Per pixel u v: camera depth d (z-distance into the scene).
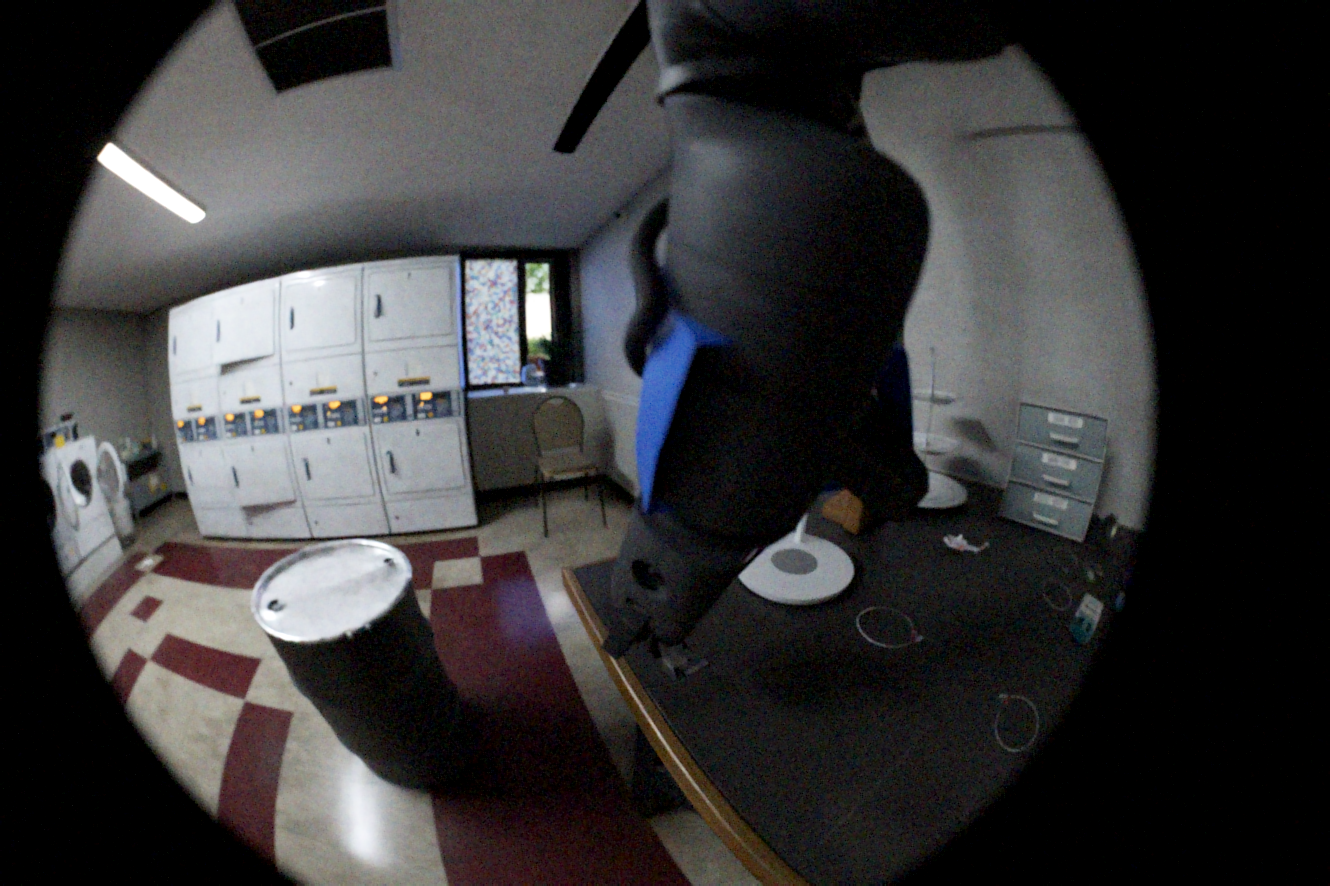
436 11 0.513
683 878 0.264
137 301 1.158
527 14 0.625
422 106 1.035
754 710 0.222
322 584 0.635
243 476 1.647
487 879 0.245
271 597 0.522
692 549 0.111
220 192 0.889
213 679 0.501
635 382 2.610
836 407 0.069
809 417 0.071
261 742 0.390
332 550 0.801
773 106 0.057
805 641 0.295
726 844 0.100
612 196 2.298
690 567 0.107
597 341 3.290
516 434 3.050
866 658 0.238
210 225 1.110
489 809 0.518
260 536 1.781
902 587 0.326
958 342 0.608
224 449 1.546
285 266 2.427
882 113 0.589
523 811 0.529
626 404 2.799
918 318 0.726
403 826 0.360
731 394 0.076
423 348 2.160
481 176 1.827
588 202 2.395
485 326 3.538
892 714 0.154
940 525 0.436
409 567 0.752
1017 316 0.405
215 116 0.384
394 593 0.663
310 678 0.429
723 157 0.052
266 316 1.662
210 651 0.636
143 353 1.575
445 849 0.323
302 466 1.908
